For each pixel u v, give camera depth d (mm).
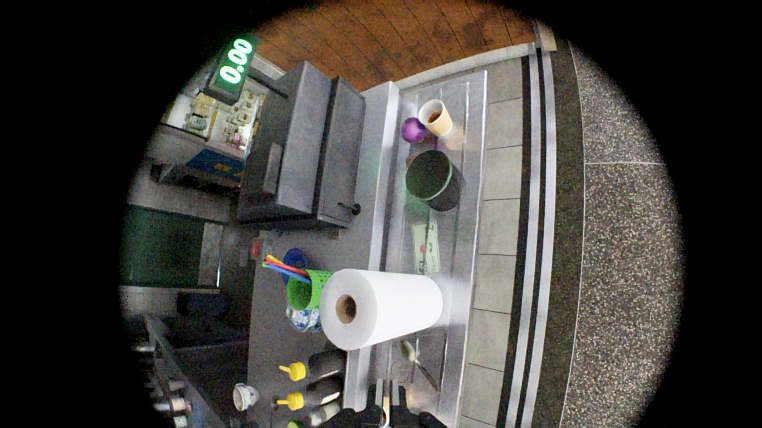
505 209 1283
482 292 1314
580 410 1018
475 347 1310
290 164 488
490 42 1209
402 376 578
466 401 1308
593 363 1014
